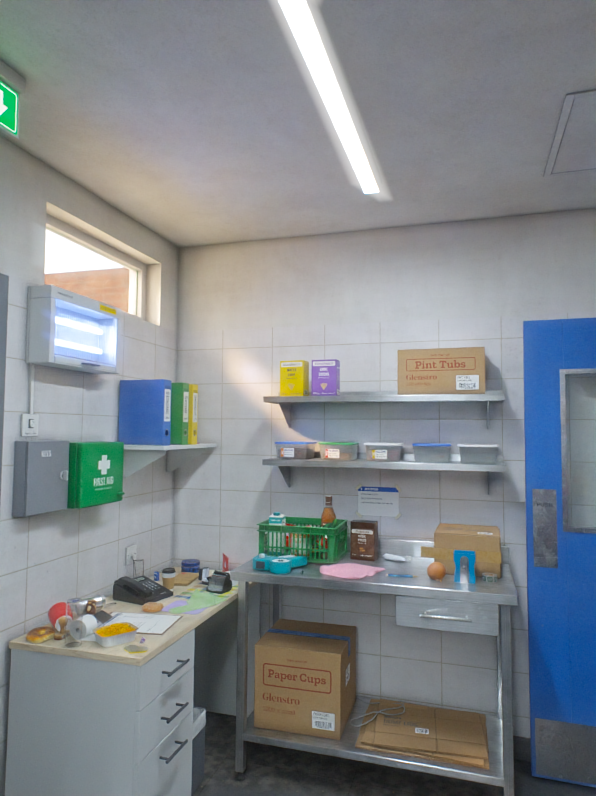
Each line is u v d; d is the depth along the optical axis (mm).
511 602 2236
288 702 2569
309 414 3131
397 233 3049
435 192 2605
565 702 2564
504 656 2261
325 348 3126
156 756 2067
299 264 3198
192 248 3397
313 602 3064
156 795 2066
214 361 3313
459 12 1495
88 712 2021
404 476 2965
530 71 1735
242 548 3197
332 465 2822
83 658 2040
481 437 2868
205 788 2488
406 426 2977
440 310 2961
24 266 2241
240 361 3266
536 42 1608
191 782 2429
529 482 2657
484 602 2265
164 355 3248
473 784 2533
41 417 2319
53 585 2378
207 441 3297
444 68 1722
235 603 3151
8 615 2149
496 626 2258
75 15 1517
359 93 1849
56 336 2252
